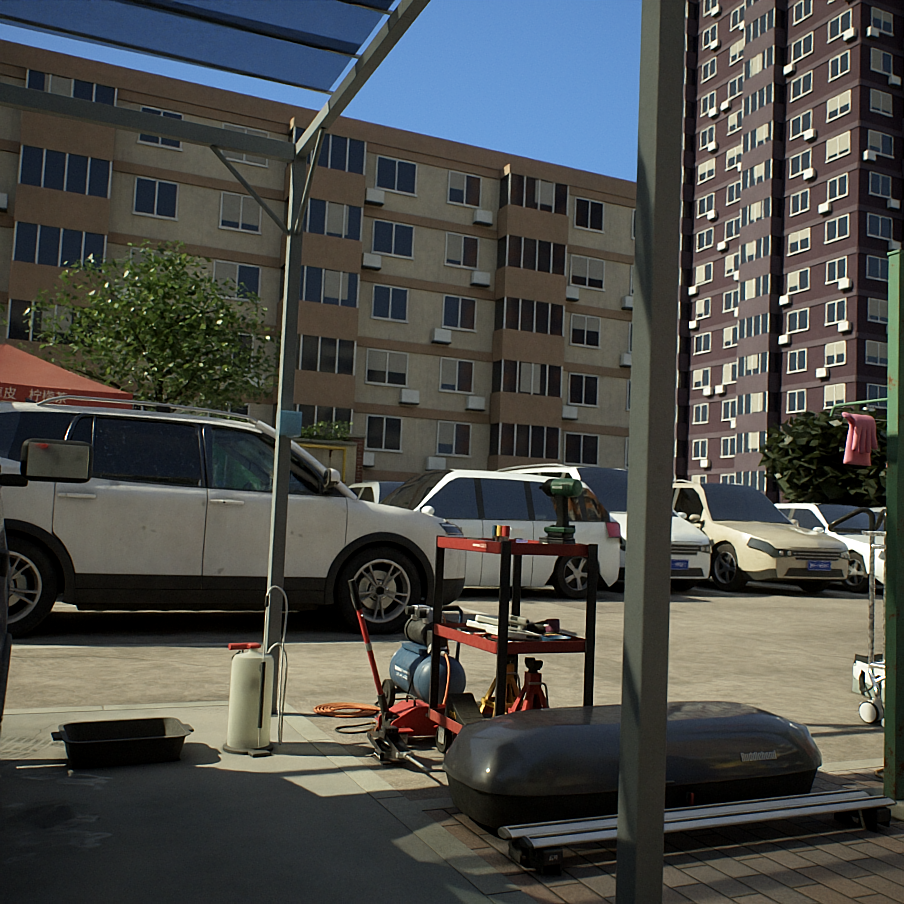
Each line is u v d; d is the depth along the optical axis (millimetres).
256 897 2183
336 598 7037
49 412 6495
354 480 17427
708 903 2261
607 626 8403
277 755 3464
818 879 2449
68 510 6240
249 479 15825
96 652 5692
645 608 1639
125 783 3034
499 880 2341
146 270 18957
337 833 2645
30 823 2619
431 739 3818
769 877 2448
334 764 3373
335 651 6157
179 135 4095
